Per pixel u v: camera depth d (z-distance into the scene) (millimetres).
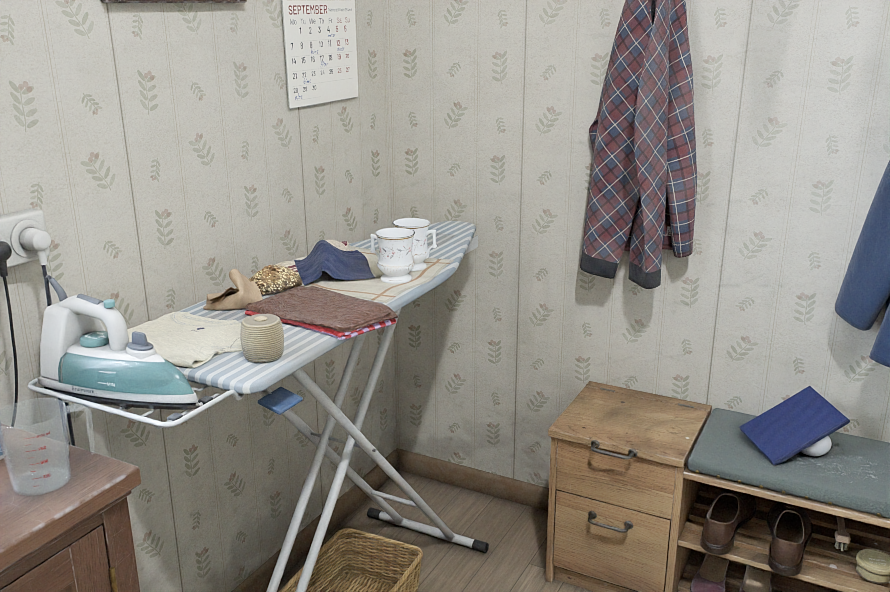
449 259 1969
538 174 2227
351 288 1775
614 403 2189
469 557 2311
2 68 1351
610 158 2037
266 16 1877
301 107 2034
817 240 1957
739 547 1980
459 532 2419
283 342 1427
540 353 2384
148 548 1802
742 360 2122
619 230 2077
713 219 2051
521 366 2426
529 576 2235
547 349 2370
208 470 1934
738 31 1904
